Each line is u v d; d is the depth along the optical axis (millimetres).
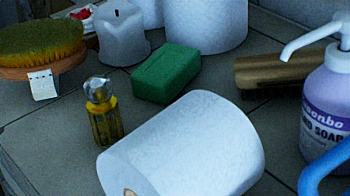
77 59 658
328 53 451
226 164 429
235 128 440
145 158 410
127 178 427
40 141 608
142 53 712
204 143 424
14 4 1908
